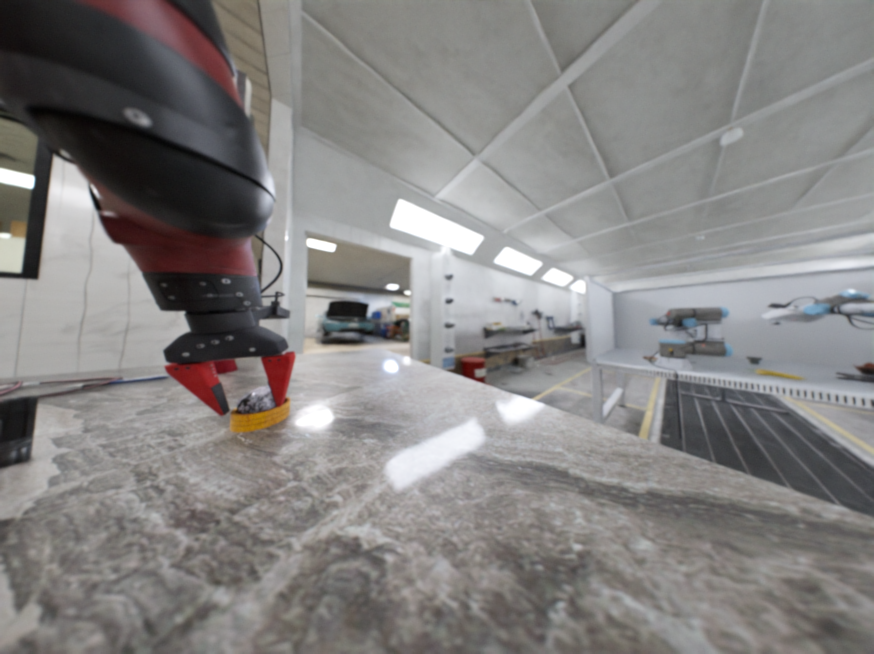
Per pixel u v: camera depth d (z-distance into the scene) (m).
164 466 0.191
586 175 1.515
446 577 0.107
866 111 1.058
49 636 0.087
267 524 0.136
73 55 0.077
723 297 1.337
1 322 0.550
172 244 0.164
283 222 0.939
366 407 0.325
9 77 0.074
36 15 0.071
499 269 3.144
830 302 0.820
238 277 0.210
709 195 1.745
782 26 0.755
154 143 0.096
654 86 0.946
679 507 0.148
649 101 1.010
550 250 3.072
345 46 0.810
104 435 0.244
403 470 0.186
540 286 4.158
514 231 2.438
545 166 1.428
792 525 0.135
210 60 0.103
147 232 0.150
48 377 0.505
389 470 0.186
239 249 0.203
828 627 0.090
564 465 0.192
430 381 0.471
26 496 0.158
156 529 0.132
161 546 0.122
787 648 0.084
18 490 0.163
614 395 1.546
